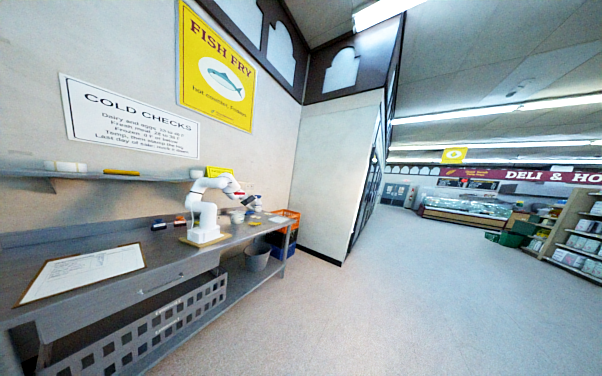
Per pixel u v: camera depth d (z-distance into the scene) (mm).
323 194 1841
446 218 5463
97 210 724
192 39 870
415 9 1264
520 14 1222
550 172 4374
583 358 995
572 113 2414
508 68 1728
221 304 935
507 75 1819
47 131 578
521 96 2156
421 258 2258
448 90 2192
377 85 1396
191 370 731
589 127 2769
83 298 407
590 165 5064
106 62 652
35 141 563
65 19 558
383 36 1352
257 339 900
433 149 5138
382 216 5375
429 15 1296
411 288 1530
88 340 591
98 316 447
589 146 3582
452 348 970
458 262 2256
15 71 508
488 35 1404
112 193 752
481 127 3211
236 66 1115
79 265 505
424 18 1322
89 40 607
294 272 1588
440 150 5151
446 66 1789
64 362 458
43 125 569
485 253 2756
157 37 758
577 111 2351
